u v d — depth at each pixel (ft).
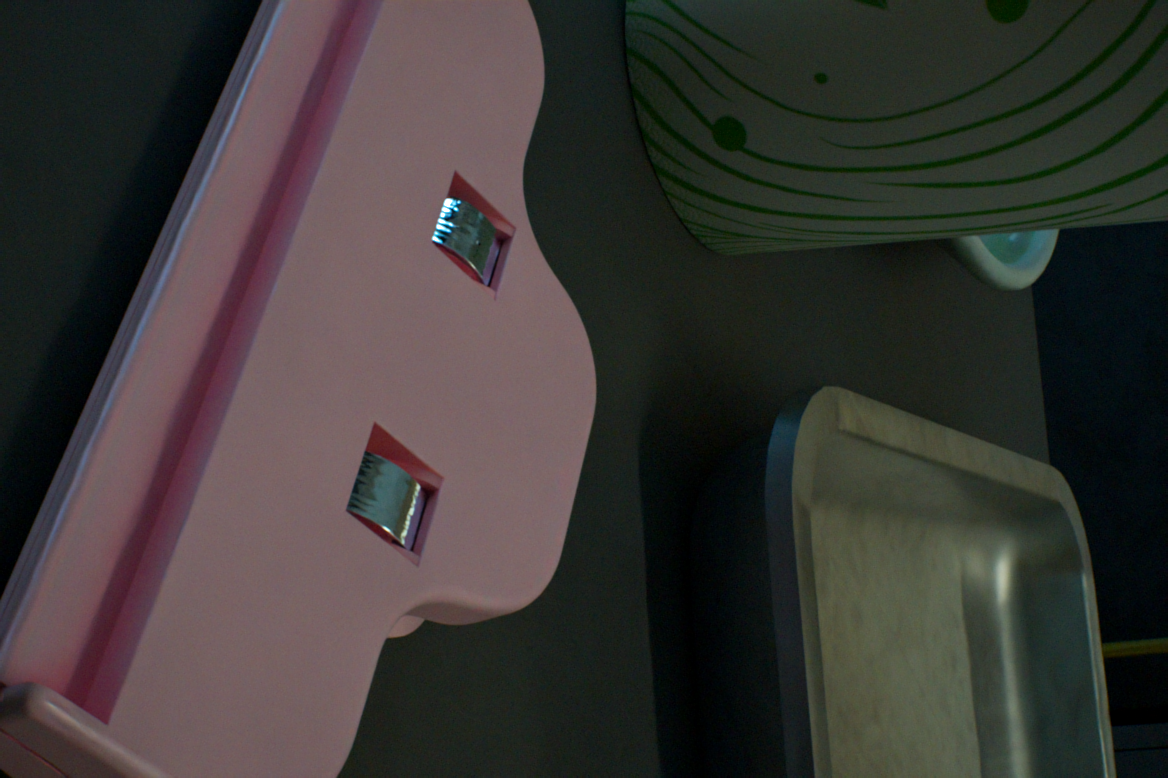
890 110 0.904
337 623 0.594
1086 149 0.877
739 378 1.034
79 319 0.599
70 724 0.511
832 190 0.947
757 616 0.897
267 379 0.600
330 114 0.666
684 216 0.994
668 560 0.928
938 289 1.362
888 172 0.926
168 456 0.581
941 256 1.380
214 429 0.582
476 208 0.714
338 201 0.648
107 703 0.526
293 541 0.589
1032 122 0.877
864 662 1.093
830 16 0.907
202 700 0.546
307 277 0.626
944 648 1.216
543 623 0.816
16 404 0.570
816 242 0.999
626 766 0.860
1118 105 0.855
